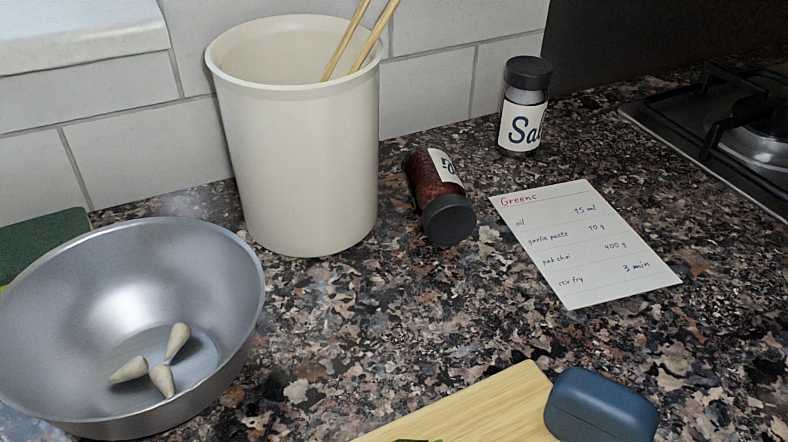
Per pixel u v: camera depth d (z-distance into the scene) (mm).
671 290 473
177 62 493
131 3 465
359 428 377
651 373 412
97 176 522
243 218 534
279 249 489
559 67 687
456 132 651
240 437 371
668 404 393
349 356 419
